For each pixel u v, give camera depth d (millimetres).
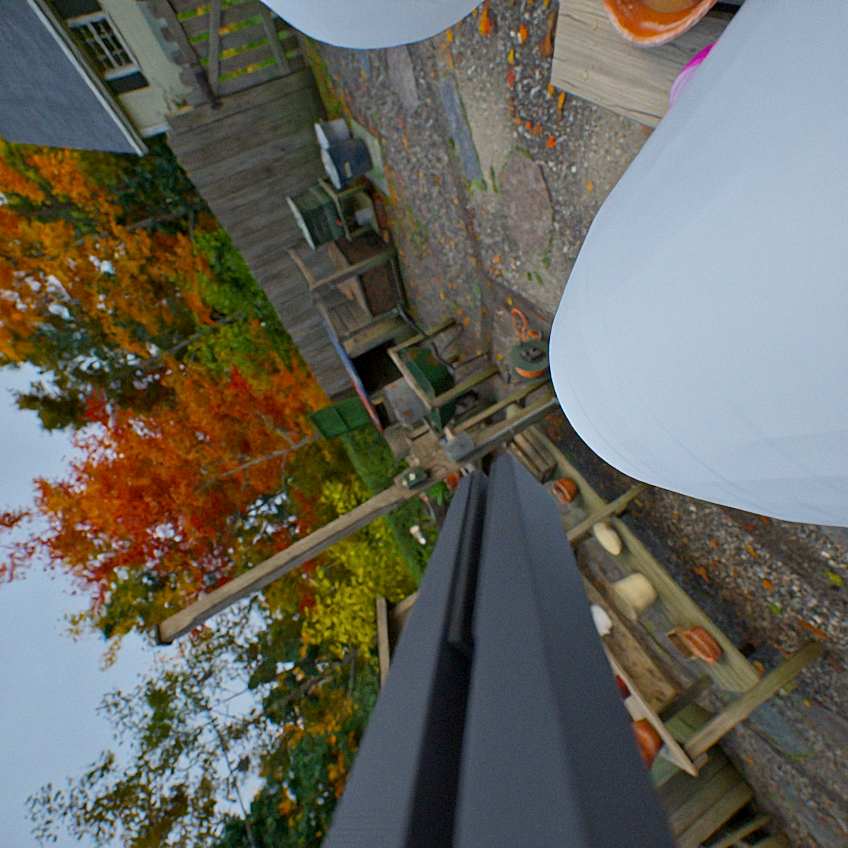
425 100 2391
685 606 2025
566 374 124
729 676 2005
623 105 486
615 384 95
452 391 3374
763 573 1868
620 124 1395
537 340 2620
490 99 1897
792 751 2444
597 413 112
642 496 2432
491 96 1882
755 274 57
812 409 59
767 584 1879
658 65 435
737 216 57
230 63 3564
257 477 18268
